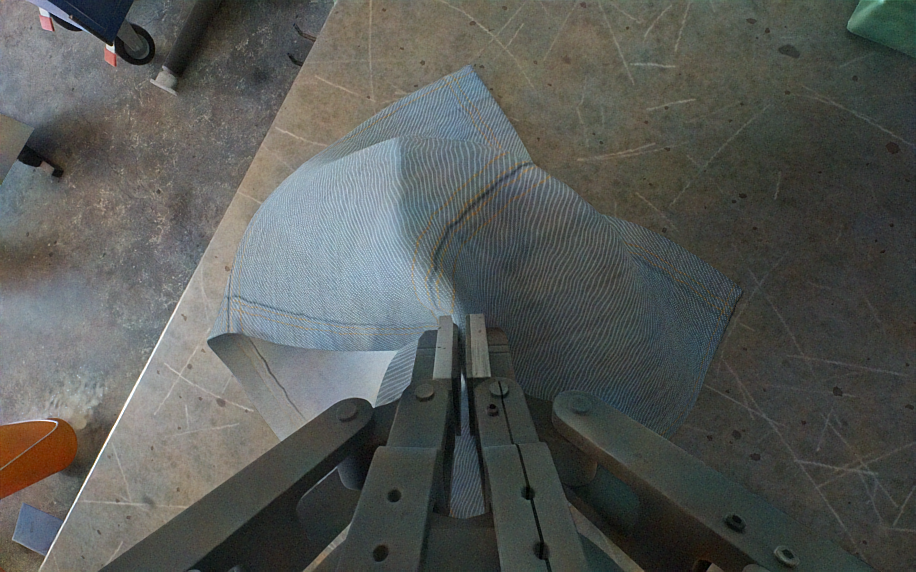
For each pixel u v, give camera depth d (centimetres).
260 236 18.8
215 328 20.4
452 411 9.6
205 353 22.7
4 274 131.3
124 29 114.9
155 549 6.1
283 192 18.9
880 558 18.0
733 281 19.2
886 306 18.3
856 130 18.7
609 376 15.8
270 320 18.9
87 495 23.3
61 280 128.7
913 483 17.9
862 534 18.1
